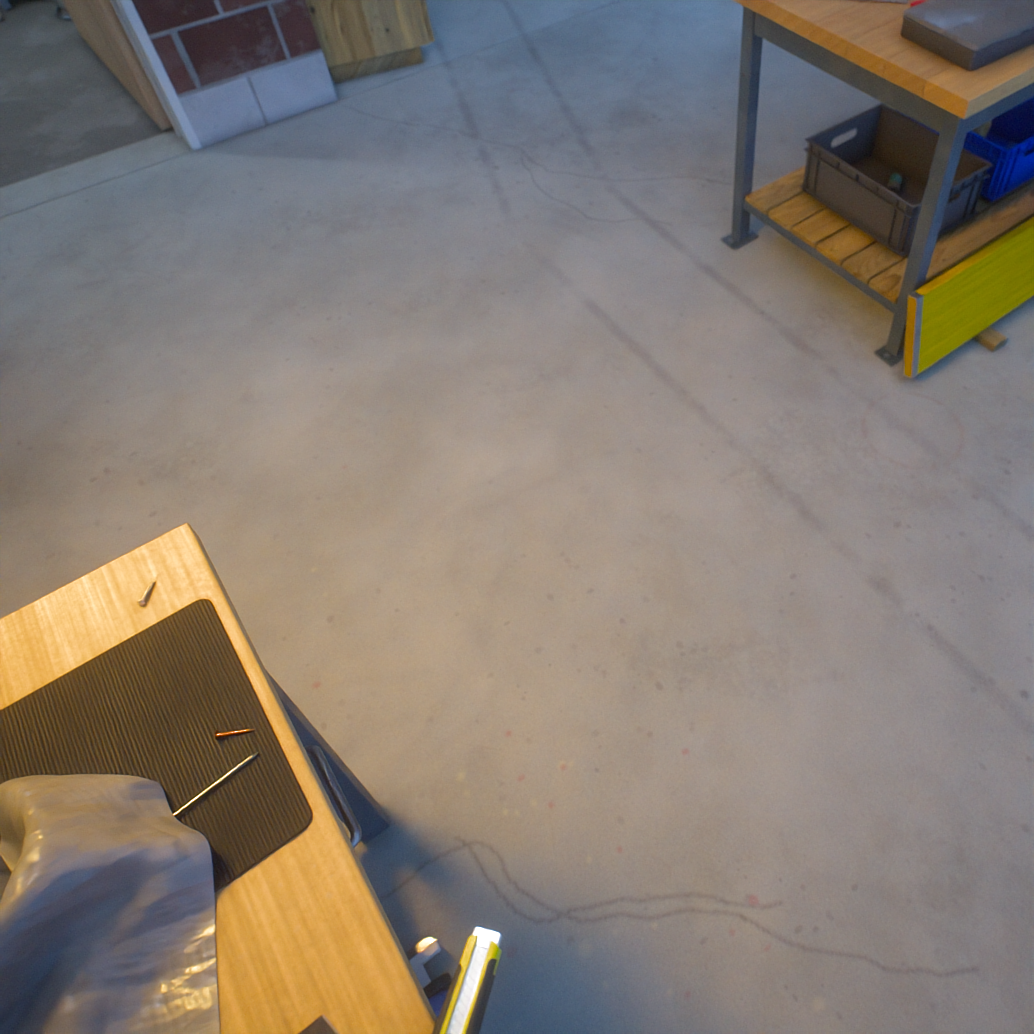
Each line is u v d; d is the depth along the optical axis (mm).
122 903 688
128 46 2890
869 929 1441
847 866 1503
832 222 2410
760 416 2181
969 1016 1362
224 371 2321
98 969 664
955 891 1476
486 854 1526
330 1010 670
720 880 1492
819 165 2394
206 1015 667
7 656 868
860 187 2301
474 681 1735
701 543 1937
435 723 1681
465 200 2814
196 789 777
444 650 1780
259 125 3118
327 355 2354
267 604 1859
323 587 1883
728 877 1495
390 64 3367
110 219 2774
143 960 682
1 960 626
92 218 2779
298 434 2171
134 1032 659
